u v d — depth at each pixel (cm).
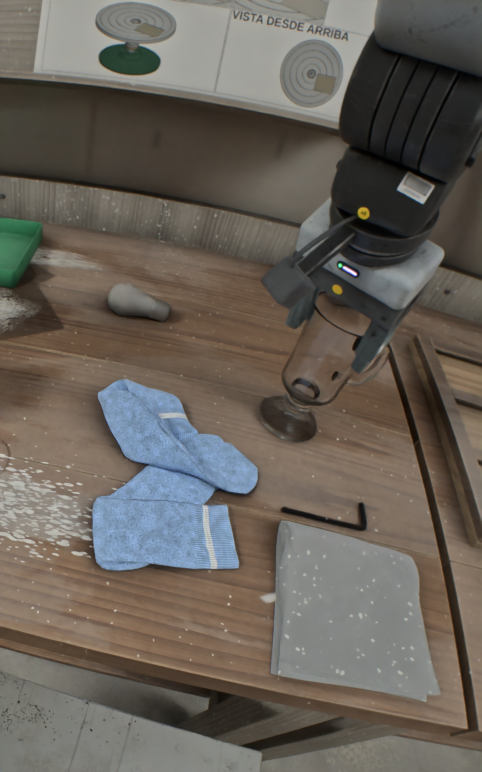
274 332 61.7
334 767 102.3
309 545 41.2
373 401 55.1
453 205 57.2
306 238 31.4
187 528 43.1
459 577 41.9
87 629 39.0
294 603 39.7
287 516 45.4
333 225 28.3
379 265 28.1
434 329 65.2
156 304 59.3
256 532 44.3
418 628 37.8
